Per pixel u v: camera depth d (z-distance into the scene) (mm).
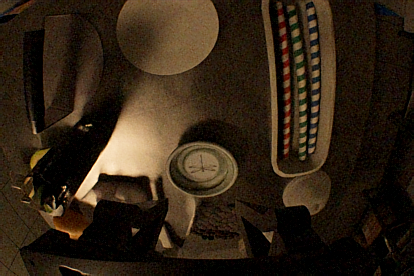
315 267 50
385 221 1194
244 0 194
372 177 1412
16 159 347
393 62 886
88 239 74
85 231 79
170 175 298
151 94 262
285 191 330
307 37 206
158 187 343
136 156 313
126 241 86
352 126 263
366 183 1450
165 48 225
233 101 261
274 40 211
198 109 269
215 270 50
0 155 687
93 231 80
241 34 217
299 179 311
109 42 226
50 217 449
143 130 290
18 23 196
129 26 208
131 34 214
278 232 88
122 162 321
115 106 273
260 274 50
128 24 206
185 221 386
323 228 395
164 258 52
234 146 294
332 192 334
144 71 246
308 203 293
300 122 255
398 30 752
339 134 272
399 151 1039
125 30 209
